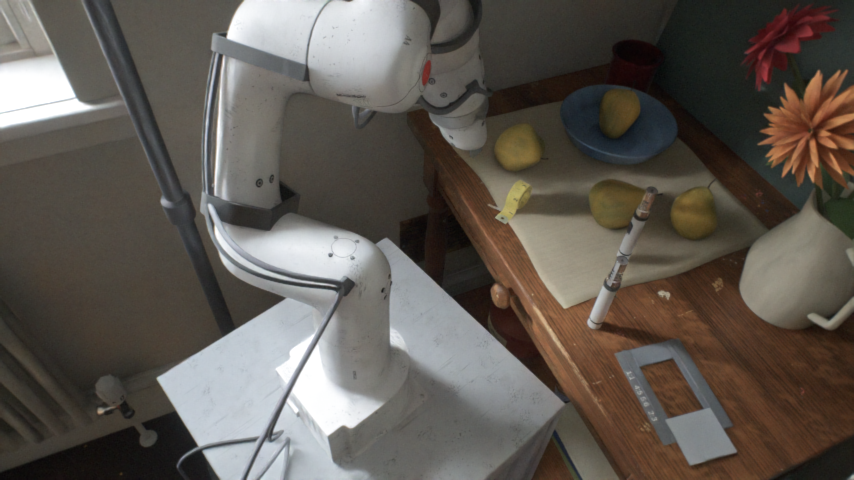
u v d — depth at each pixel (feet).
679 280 2.731
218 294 3.142
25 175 2.958
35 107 2.729
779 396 2.366
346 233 1.854
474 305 4.912
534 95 3.625
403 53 1.504
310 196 3.824
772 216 3.009
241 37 1.599
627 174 3.182
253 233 1.830
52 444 4.497
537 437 2.536
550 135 3.377
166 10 2.669
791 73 2.968
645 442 2.232
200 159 3.297
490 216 2.964
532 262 2.777
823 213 2.310
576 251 2.824
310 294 1.811
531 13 3.486
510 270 2.751
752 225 2.959
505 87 3.823
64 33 2.508
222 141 1.723
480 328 2.711
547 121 3.456
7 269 3.308
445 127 2.490
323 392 2.225
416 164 4.001
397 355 2.333
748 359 2.472
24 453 4.440
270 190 1.880
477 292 4.998
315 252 1.791
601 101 3.339
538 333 2.900
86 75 2.666
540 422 2.427
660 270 2.760
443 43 1.866
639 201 2.785
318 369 2.280
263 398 2.467
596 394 2.354
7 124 2.647
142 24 2.671
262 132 1.759
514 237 2.878
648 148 3.256
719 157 3.293
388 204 4.174
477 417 2.434
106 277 3.631
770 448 2.228
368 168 3.852
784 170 1.701
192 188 3.414
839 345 2.526
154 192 3.331
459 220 3.478
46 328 3.731
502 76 3.746
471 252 5.013
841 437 2.262
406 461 2.311
